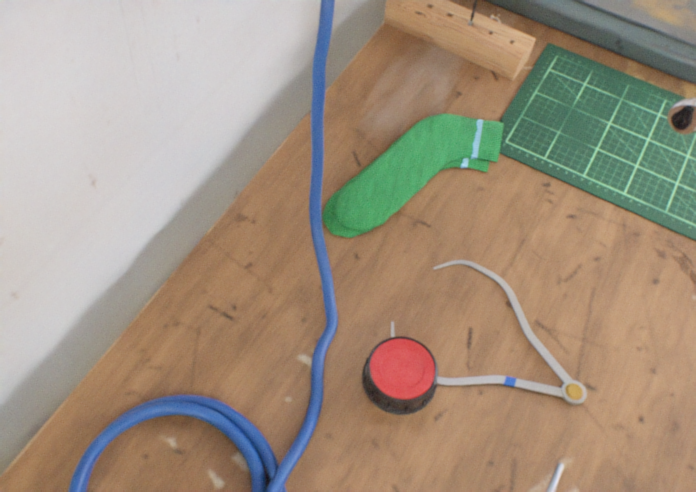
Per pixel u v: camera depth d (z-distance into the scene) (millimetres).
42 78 575
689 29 988
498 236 825
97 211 727
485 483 669
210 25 759
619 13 997
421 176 845
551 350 749
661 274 810
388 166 850
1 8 508
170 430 678
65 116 619
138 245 832
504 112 934
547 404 716
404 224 826
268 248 796
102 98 653
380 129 904
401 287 779
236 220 814
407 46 992
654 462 690
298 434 666
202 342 729
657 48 973
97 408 685
